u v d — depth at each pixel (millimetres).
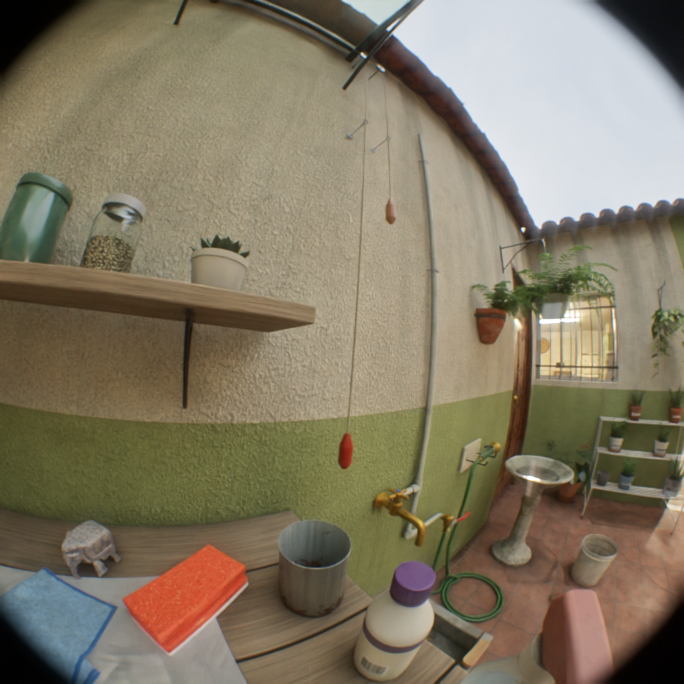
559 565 631
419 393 679
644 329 977
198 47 254
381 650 90
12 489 113
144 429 291
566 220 1543
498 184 1458
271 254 424
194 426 341
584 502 1105
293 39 411
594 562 428
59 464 190
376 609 117
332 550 249
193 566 182
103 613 73
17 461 135
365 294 557
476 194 1108
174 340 327
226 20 263
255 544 297
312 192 474
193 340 345
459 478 888
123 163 243
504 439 1295
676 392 627
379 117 631
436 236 766
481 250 1039
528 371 1846
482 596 633
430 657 102
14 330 154
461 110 891
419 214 711
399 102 727
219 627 128
